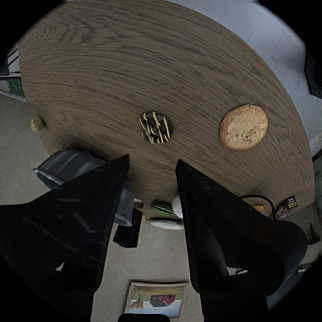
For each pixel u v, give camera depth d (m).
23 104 0.686
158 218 0.526
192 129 0.129
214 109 0.104
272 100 0.072
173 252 0.597
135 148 0.170
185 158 0.168
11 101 0.574
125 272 0.420
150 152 0.172
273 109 0.079
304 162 0.107
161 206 0.306
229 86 0.081
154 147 0.162
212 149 0.145
